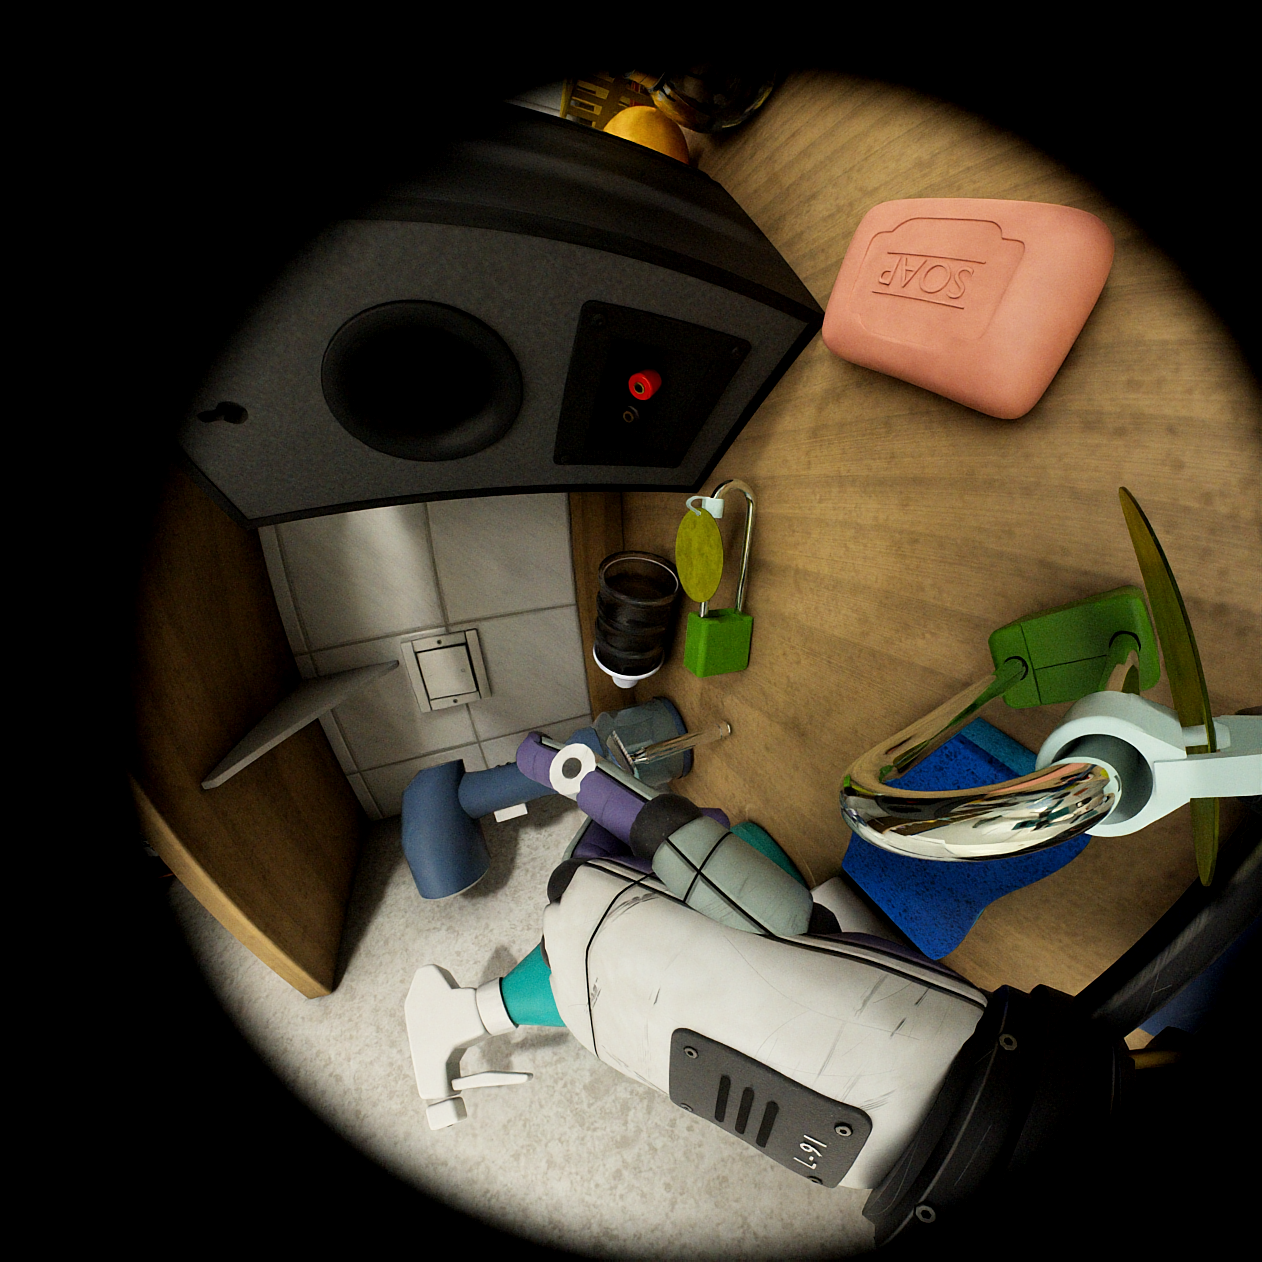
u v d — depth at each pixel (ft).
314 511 0.423
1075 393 0.237
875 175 0.284
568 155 0.276
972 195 0.220
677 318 0.391
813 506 0.564
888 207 0.244
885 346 0.314
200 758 0.402
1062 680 0.235
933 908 0.401
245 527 0.361
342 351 0.245
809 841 0.749
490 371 0.375
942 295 0.242
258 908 0.435
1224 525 0.167
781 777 0.793
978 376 0.251
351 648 0.936
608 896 0.236
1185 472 0.182
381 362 0.346
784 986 0.179
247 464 0.286
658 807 0.300
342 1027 0.477
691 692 1.094
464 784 0.886
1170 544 0.208
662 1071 0.185
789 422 0.558
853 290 0.314
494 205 0.194
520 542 1.168
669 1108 0.489
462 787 0.878
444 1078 0.363
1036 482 0.295
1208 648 0.194
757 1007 0.173
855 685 0.571
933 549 0.415
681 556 0.707
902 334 0.292
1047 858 0.277
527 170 0.229
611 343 0.394
